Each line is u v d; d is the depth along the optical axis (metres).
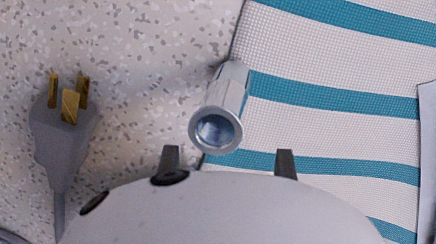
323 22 0.155
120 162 0.197
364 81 0.169
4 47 0.164
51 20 0.157
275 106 0.176
